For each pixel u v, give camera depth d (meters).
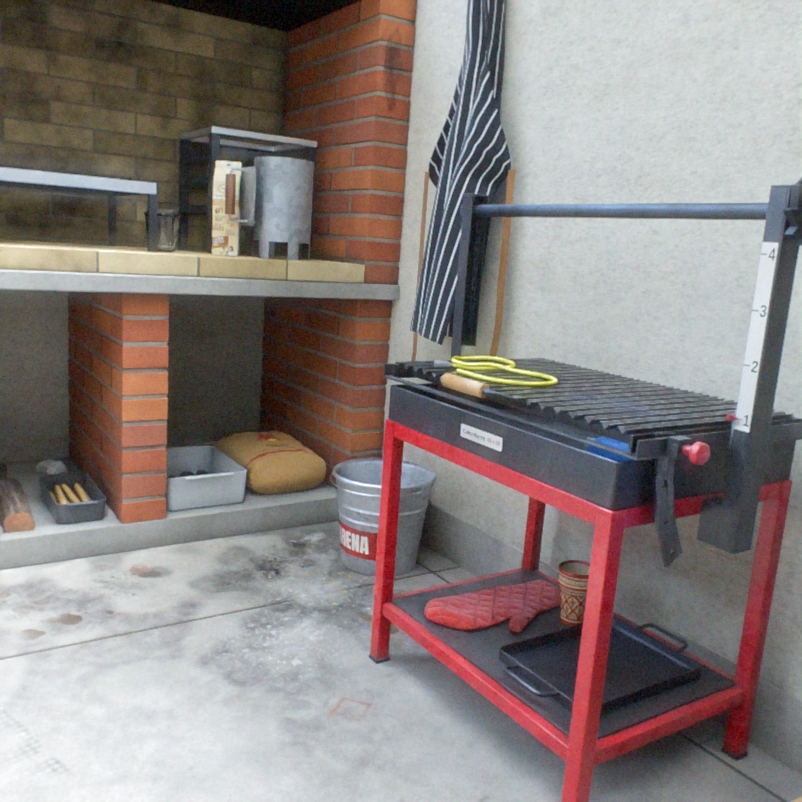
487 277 2.067
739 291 1.463
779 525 1.345
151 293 2.048
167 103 2.540
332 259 2.519
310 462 2.500
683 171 1.552
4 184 2.267
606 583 1.124
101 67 2.416
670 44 1.564
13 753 1.306
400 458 1.593
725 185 1.477
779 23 1.376
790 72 1.363
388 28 2.233
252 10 2.730
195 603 1.879
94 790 1.234
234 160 2.666
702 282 1.528
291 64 2.693
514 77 1.946
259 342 3.005
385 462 1.598
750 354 1.131
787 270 1.104
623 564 1.726
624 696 1.310
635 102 1.642
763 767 1.410
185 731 1.395
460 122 1.963
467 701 1.550
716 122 1.487
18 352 2.558
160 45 2.494
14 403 2.582
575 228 1.799
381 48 2.233
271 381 2.952
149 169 2.550
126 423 2.083
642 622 1.682
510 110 1.963
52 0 2.310
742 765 1.411
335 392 2.535
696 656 1.572
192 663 1.617
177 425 2.894
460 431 1.387
